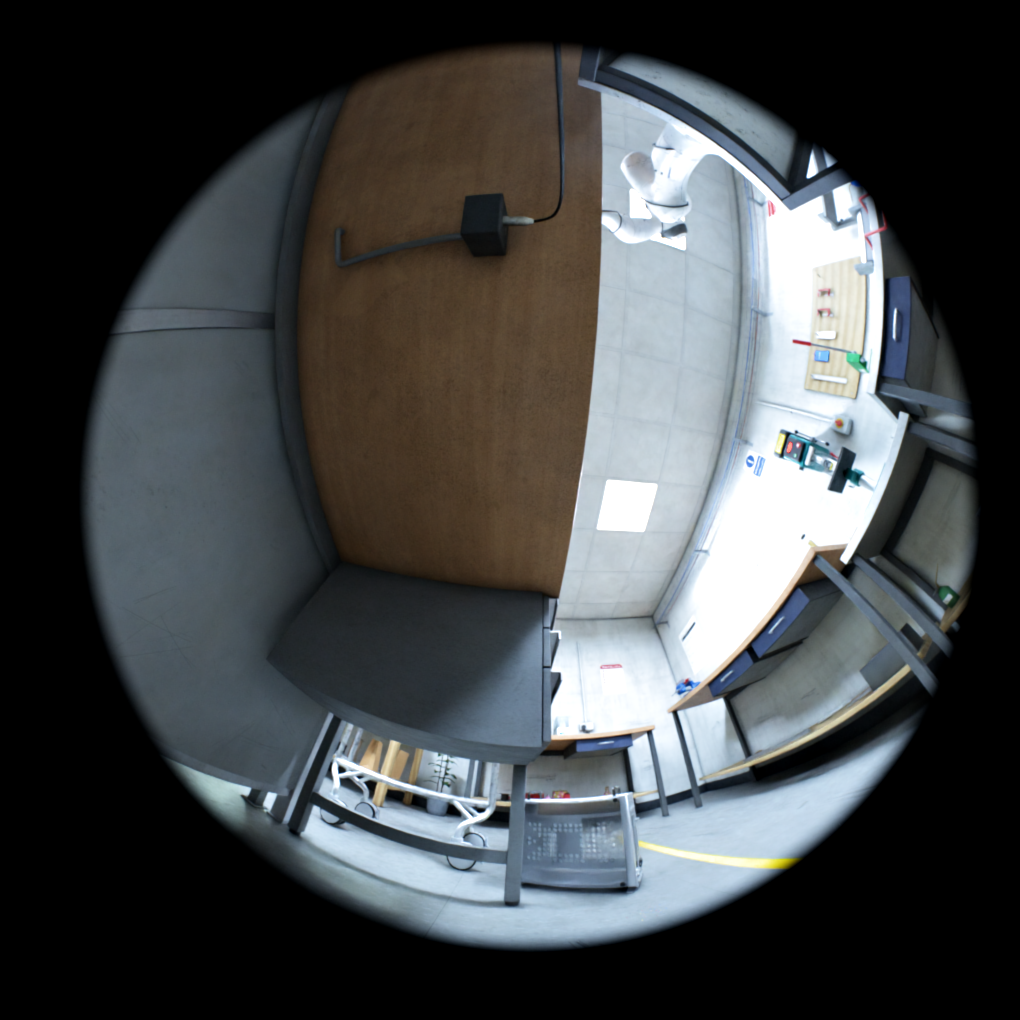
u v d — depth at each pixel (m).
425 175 0.212
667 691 2.169
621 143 0.791
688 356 1.813
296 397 0.408
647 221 0.520
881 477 0.342
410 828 0.466
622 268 1.514
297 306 0.319
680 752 1.447
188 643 0.140
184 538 0.178
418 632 0.477
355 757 1.088
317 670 0.321
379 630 0.458
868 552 0.460
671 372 1.900
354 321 0.356
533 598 0.610
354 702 0.293
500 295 0.349
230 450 0.286
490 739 0.290
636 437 2.195
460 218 0.272
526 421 0.450
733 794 0.583
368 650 0.404
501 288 0.343
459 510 0.536
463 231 0.231
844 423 0.711
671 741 1.589
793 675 0.851
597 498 2.482
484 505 0.528
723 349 1.727
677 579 2.829
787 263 0.782
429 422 0.454
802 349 0.960
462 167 0.210
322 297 0.321
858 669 0.408
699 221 1.139
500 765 1.495
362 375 0.409
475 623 0.524
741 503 1.832
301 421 0.441
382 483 0.515
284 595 0.443
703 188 0.917
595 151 0.183
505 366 0.408
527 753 0.324
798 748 0.511
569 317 0.364
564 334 0.379
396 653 0.416
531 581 0.618
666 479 2.359
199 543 0.212
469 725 0.310
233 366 0.248
